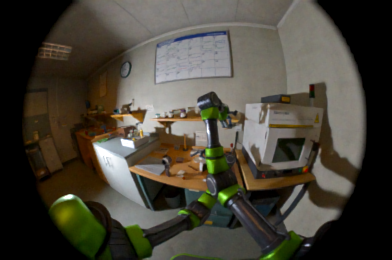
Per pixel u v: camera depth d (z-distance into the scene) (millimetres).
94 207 90
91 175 1194
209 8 603
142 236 122
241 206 189
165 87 1134
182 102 1119
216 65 930
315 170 358
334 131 241
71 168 1112
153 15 643
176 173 701
